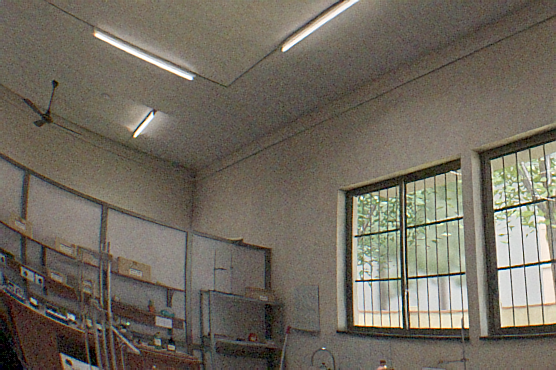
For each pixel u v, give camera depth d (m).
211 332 3.491
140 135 5.642
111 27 3.430
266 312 4.373
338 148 4.570
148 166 6.244
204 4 3.360
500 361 2.765
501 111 3.523
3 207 2.191
